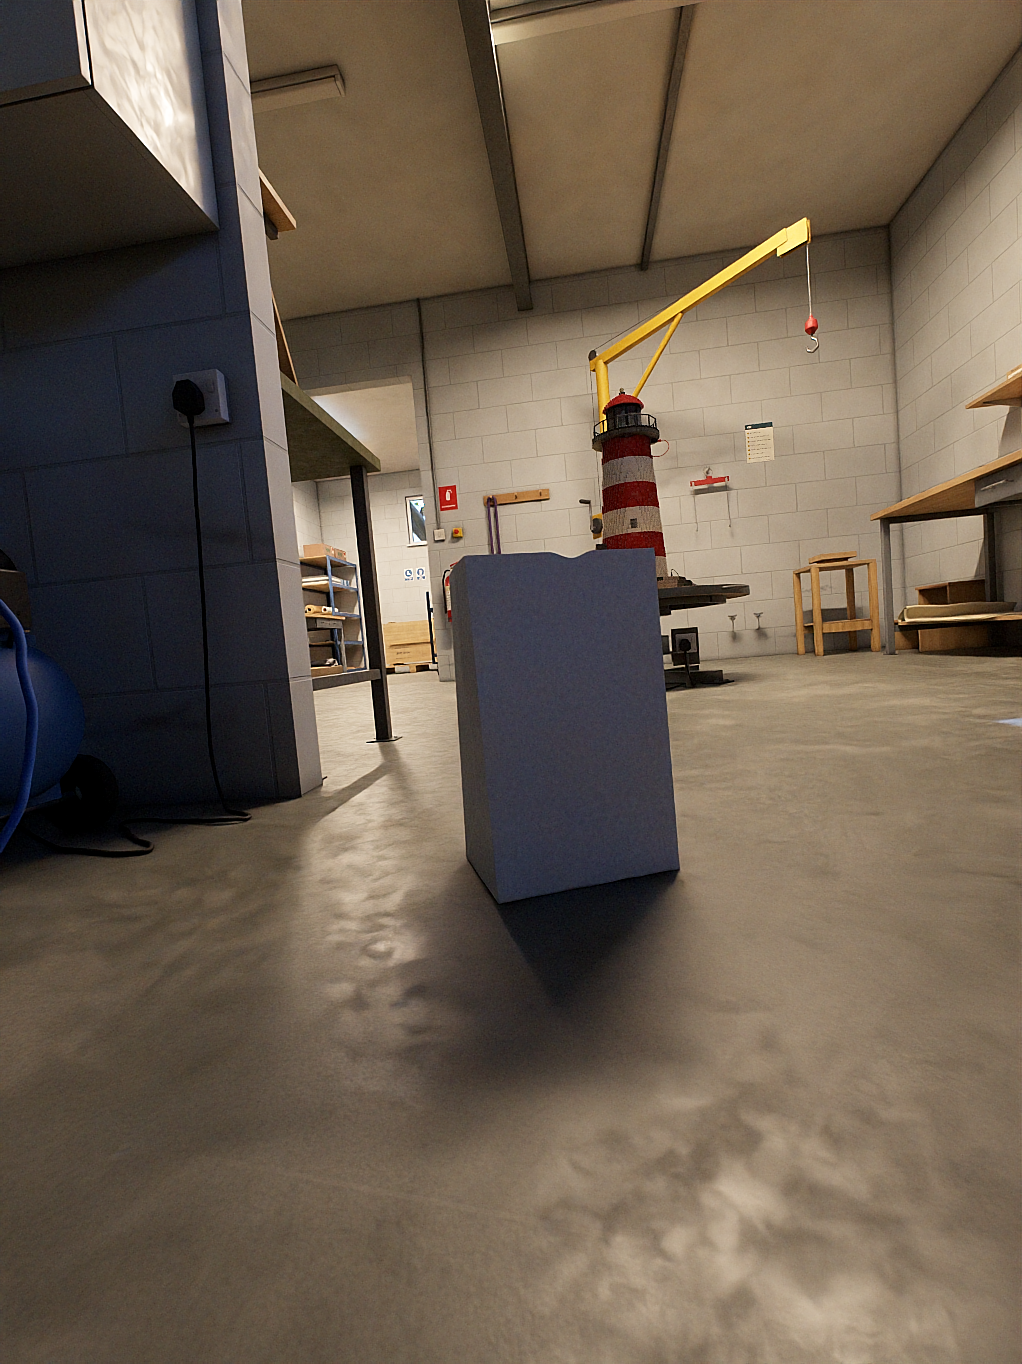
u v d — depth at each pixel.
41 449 1.227
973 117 3.785
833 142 3.947
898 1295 0.236
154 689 1.235
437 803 1.070
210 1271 0.269
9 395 1.227
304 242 4.460
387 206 4.174
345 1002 0.472
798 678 2.854
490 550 5.374
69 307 1.199
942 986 0.428
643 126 3.697
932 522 4.548
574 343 5.169
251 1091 0.381
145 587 1.222
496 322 5.232
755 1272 0.249
